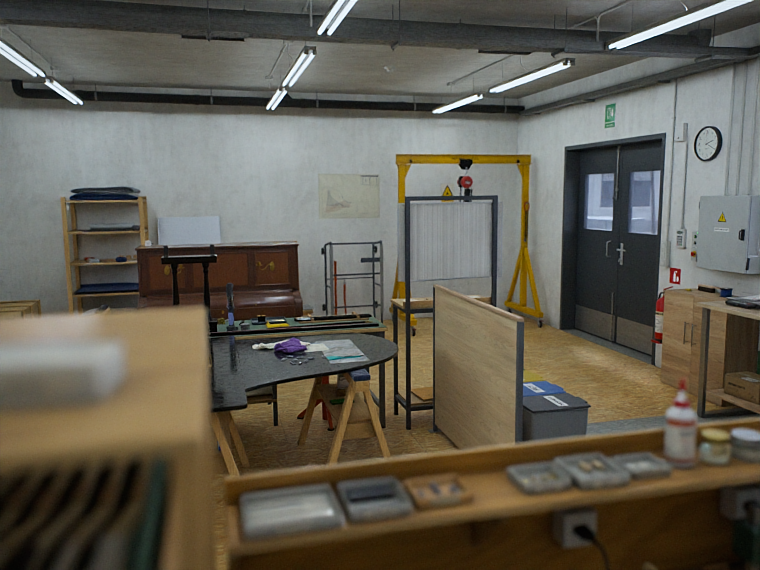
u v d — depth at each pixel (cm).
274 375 358.5
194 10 442.6
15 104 767.9
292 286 645.6
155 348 81.9
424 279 480.9
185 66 672.0
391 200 896.5
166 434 52.5
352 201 882.7
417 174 901.2
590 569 150.1
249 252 630.8
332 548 133.4
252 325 491.6
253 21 451.3
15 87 747.0
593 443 146.8
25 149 776.2
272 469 422.1
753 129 528.0
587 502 129.5
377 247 899.9
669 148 629.2
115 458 50.9
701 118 587.9
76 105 783.8
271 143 846.3
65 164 788.8
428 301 484.0
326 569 133.6
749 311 464.6
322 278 885.9
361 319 508.0
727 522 158.4
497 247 492.5
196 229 832.5
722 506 156.3
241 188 843.9
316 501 127.3
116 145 800.2
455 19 498.5
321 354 404.2
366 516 119.7
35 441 51.4
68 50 597.8
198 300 603.0
